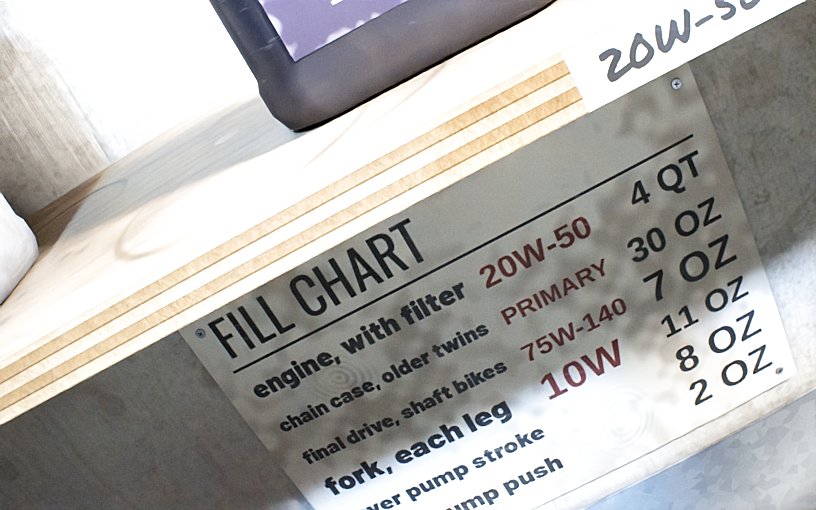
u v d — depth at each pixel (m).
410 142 0.206
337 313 0.452
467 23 0.235
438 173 0.209
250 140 0.285
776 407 0.503
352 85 0.242
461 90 0.210
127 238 0.260
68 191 0.417
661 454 0.510
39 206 0.423
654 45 0.199
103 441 0.482
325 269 0.442
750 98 0.423
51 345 0.222
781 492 0.525
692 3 0.195
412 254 0.441
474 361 0.469
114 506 0.502
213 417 0.479
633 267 0.452
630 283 0.456
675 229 0.445
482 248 0.442
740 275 0.458
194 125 0.374
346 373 0.467
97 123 0.408
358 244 0.437
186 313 0.220
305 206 0.211
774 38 0.411
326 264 0.441
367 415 0.479
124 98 0.404
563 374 0.476
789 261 0.462
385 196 0.211
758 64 0.416
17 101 0.401
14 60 0.392
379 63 0.239
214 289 0.218
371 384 0.471
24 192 0.419
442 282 0.449
